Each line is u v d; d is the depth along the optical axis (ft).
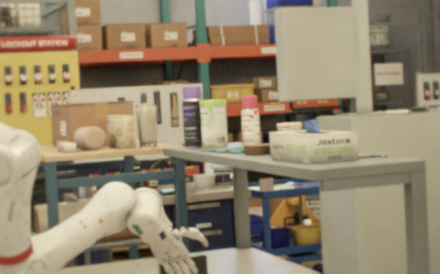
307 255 22.694
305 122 7.360
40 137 18.739
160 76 29.271
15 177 5.906
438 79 19.339
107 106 10.757
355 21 12.476
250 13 28.827
